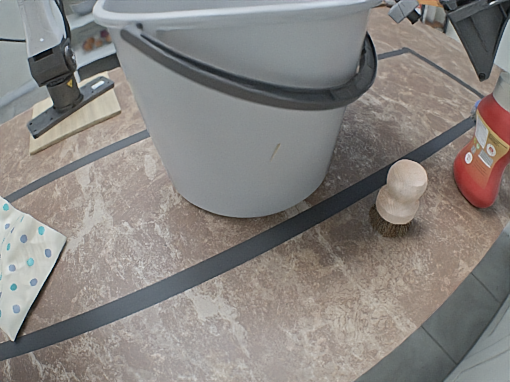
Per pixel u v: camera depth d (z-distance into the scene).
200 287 0.311
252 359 0.258
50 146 0.477
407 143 0.454
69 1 1.965
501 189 0.383
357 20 0.219
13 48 1.877
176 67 0.183
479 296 0.947
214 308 0.295
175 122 0.262
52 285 0.302
